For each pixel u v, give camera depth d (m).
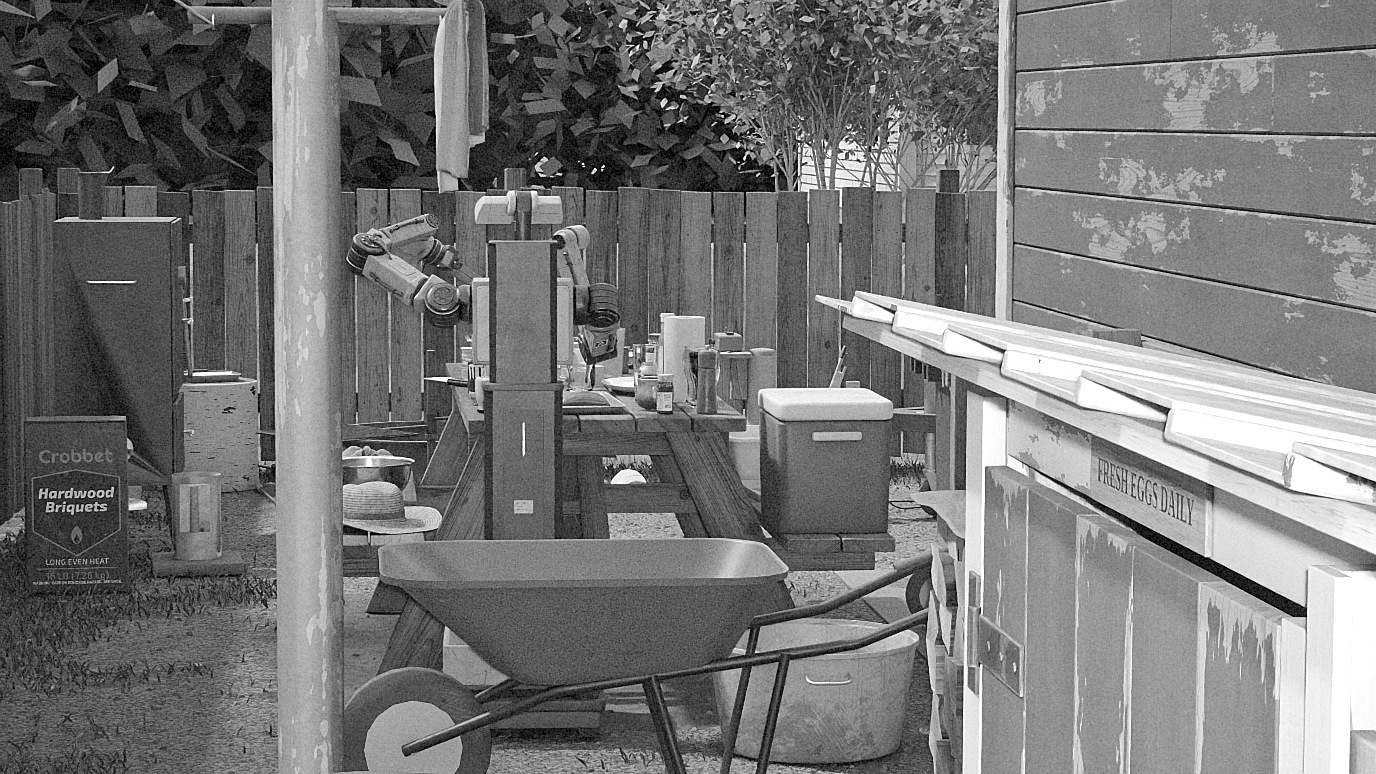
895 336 1.891
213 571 10.087
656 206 13.168
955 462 5.234
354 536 7.928
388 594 9.358
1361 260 4.365
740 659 6.393
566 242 7.838
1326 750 1.266
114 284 10.454
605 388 8.703
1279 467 1.082
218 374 12.509
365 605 9.518
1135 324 5.625
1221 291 5.068
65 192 12.939
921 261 13.317
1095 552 1.709
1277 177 4.758
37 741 7.421
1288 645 1.356
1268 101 4.802
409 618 8.047
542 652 6.339
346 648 8.741
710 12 16.717
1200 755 1.500
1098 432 1.374
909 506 11.966
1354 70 4.390
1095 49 5.913
